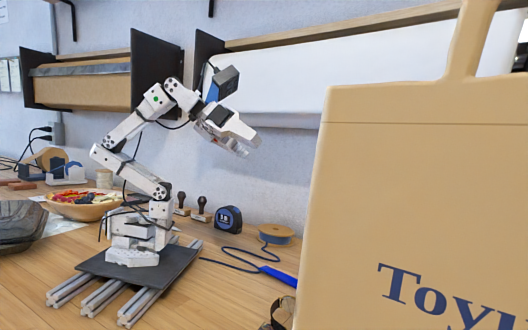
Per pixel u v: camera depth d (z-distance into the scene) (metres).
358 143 0.235
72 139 1.432
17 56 1.608
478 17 0.193
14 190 1.080
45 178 1.280
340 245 0.251
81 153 1.400
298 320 0.281
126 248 0.548
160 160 1.086
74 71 1.055
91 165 1.362
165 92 0.482
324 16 0.707
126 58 0.940
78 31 1.296
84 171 1.402
